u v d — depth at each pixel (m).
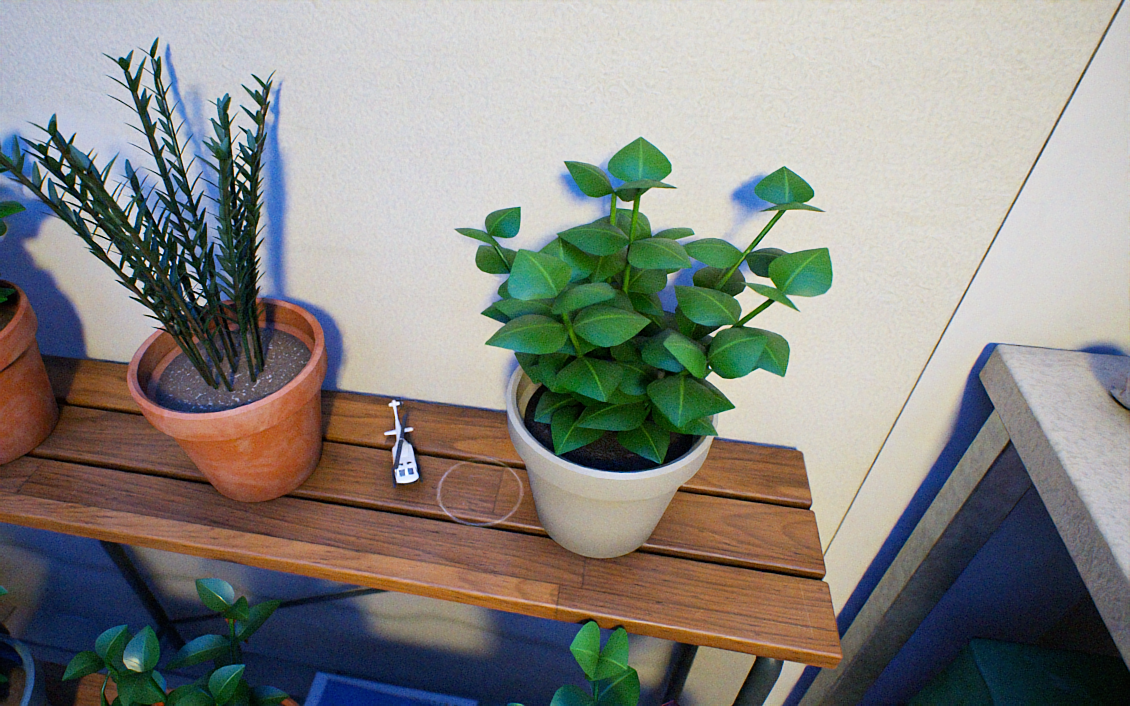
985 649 0.619
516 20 0.442
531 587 0.518
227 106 0.407
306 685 1.176
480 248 0.485
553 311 0.323
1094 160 0.428
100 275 0.671
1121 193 0.438
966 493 0.549
